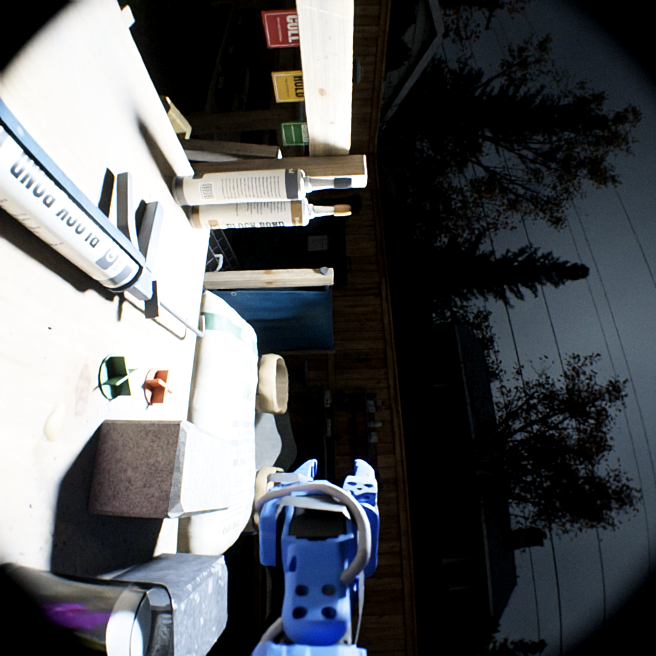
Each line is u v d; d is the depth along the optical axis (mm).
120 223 394
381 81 5065
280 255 3590
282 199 593
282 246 3629
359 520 152
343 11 514
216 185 571
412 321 6004
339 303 5288
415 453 5207
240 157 815
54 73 291
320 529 148
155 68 1959
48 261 305
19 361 268
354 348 5019
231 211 642
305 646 97
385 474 4390
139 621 225
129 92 432
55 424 302
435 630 4335
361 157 788
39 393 289
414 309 6116
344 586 126
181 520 660
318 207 657
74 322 341
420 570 4755
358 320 5179
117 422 376
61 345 321
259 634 3237
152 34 1865
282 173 571
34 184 230
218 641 2594
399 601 3842
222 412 766
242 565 3494
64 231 274
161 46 2012
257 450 1565
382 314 5206
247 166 786
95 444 362
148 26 1823
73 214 273
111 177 403
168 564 428
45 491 284
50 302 307
